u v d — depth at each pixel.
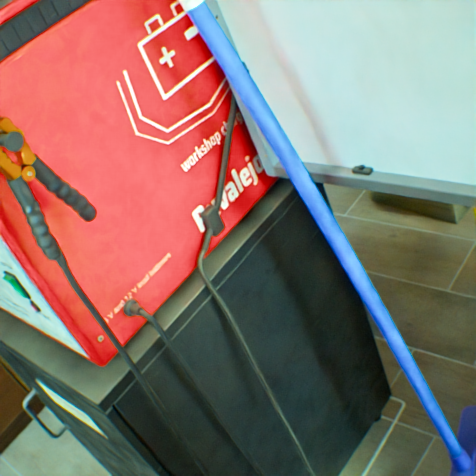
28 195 0.577
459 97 0.611
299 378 1.036
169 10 0.730
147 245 0.773
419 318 1.515
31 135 0.630
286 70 0.744
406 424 1.301
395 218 1.836
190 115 0.786
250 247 0.885
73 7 0.640
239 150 0.863
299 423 1.063
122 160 0.722
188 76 0.772
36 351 0.853
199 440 0.878
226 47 0.664
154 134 0.750
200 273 0.825
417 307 1.544
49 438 1.649
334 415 1.148
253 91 0.692
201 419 0.873
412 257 1.686
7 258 0.680
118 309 0.757
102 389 0.748
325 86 0.722
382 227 1.827
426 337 1.462
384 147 0.730
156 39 0.724
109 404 0.745
